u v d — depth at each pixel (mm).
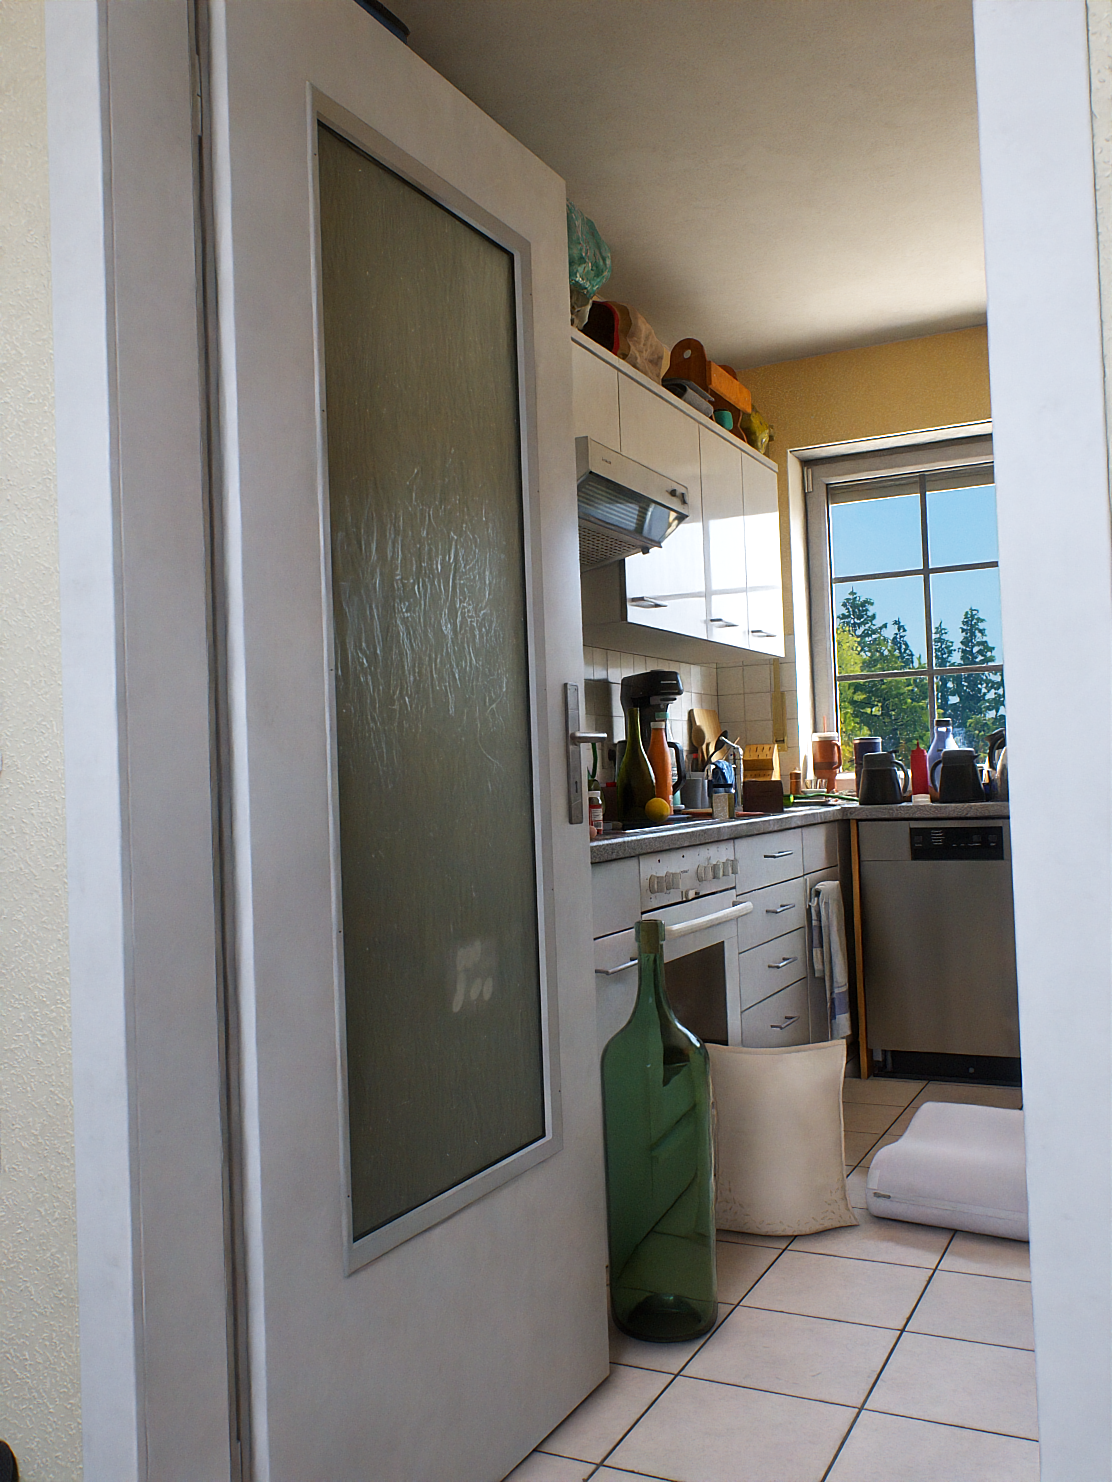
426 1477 1654
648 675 3890
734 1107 2775
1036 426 881
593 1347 2079
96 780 1265
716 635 3977
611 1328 2319
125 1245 1244
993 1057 4019
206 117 1440
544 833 2012
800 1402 2023
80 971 1273
